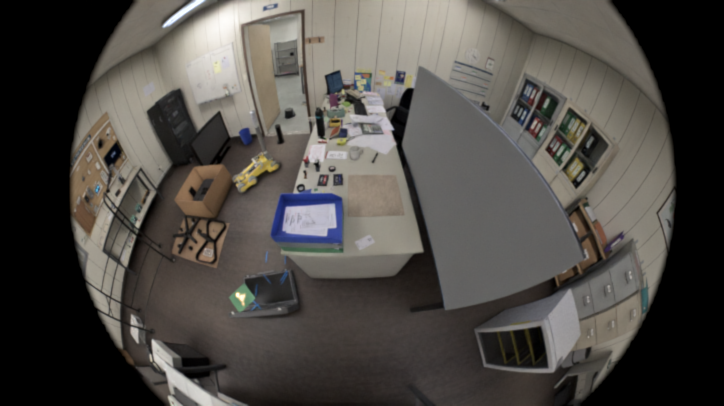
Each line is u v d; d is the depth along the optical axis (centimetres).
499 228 45.8
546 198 28.8
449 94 72.9
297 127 306.2
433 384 76.2
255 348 84.4
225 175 185.0
